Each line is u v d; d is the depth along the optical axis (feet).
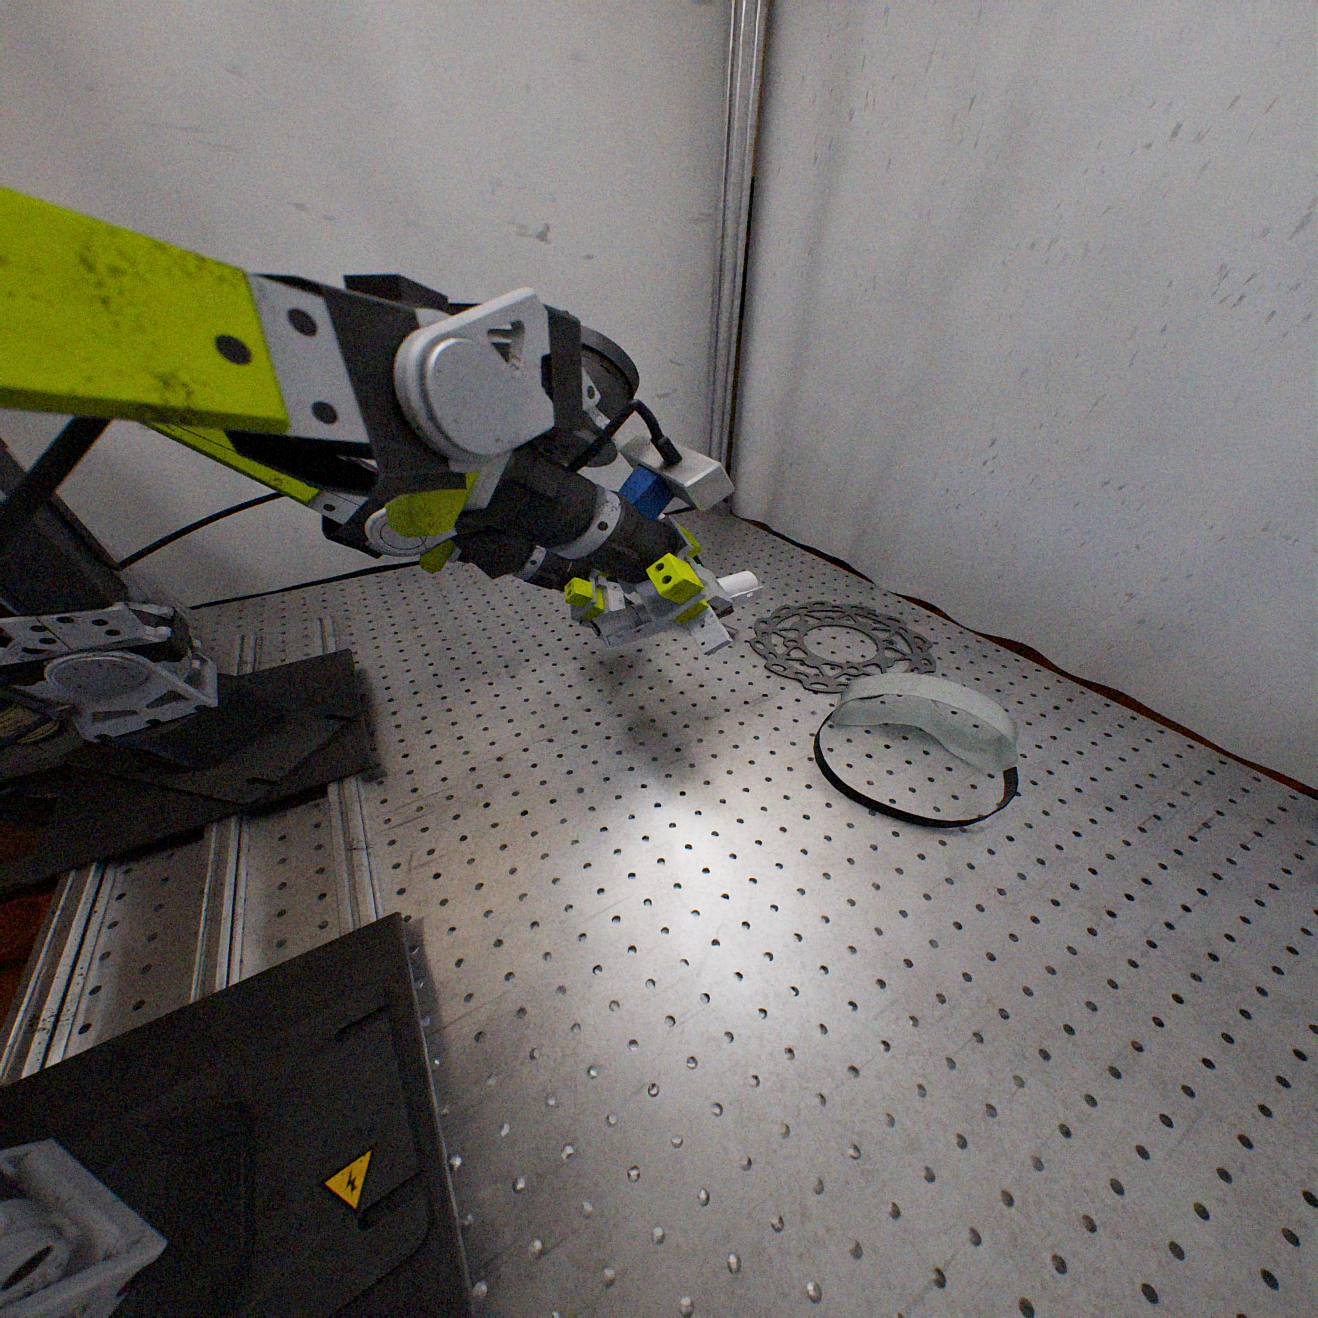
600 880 1.150
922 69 1.345
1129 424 1.307
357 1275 0.626
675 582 0.845
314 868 1.176
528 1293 0.674
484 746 1.494
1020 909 1.095
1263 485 1.170
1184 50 0.979
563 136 1.618
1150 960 1.010
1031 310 1.361
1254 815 1.291
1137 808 1.310
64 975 0.952
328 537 1.121
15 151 1.218
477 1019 0.930
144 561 1.963
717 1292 0.674
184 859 1.195
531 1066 0.873
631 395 0.847
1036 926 1.065
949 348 1.593
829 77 1.543
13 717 2.564
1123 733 1.534
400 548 1.187
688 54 1.637
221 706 1.274
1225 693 1.427
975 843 1.227
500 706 1.639
